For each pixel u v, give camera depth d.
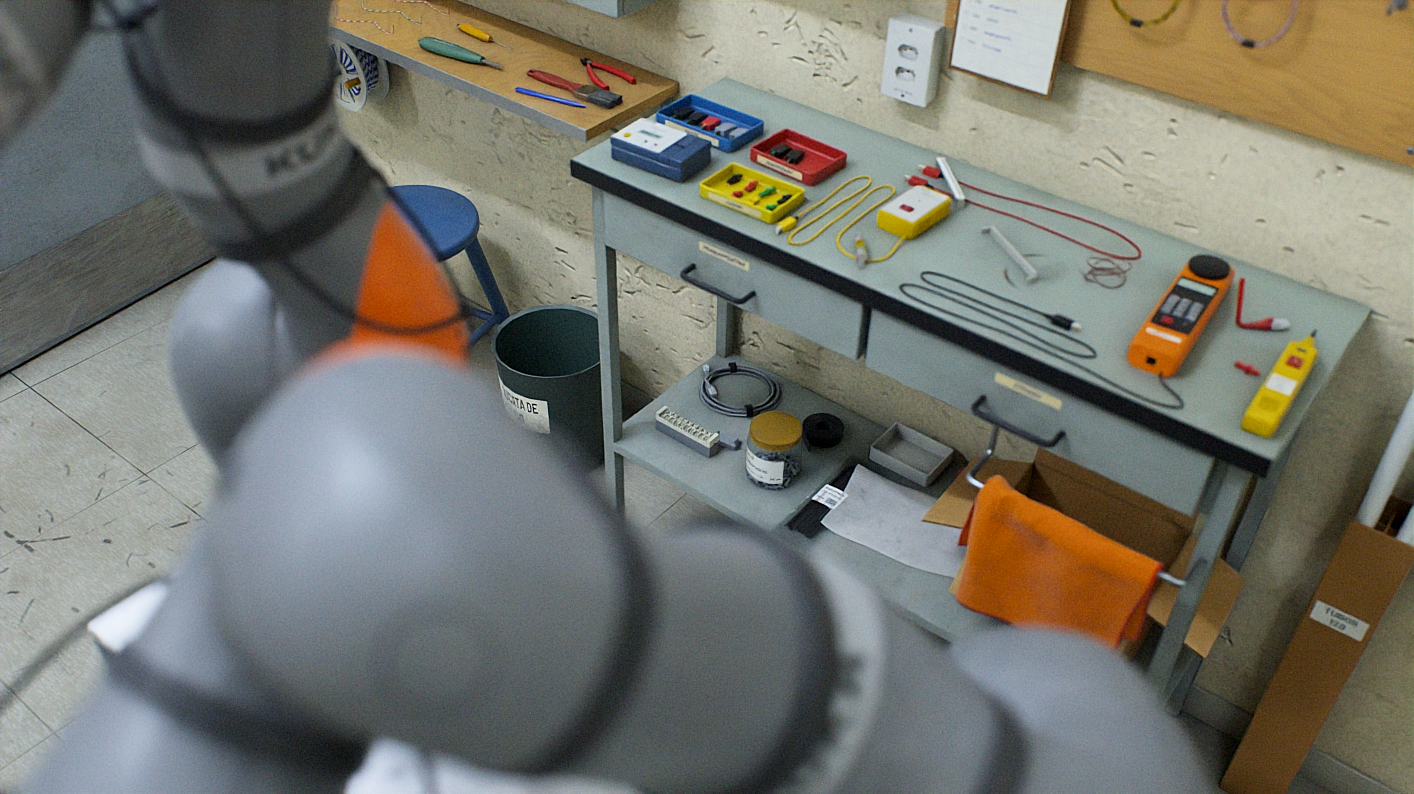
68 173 2.728
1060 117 1.731
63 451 2.587
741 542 0.558
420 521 0.415
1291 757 1.890
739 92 2.034
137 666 0.502
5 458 2.567
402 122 2.743
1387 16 1.398
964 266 1.640
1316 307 1.584
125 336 2.902
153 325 2.938
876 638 0.571
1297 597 1.881
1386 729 1.899
